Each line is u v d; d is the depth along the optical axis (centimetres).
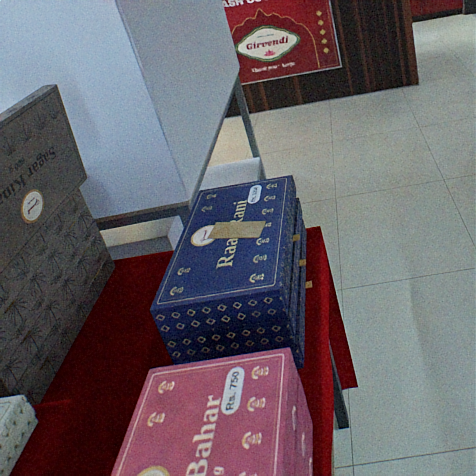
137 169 118.1
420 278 175.6
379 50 336.4
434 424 127.1
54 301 86.9
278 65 337.5
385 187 234.3
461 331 151.9
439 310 160.9
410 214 211.3
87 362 85.2
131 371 81.7
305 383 74.0
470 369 139.6
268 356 60.8
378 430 128.2
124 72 108.1
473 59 378.6
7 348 74.7
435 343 149.6
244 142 310.5
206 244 82.4
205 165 147.3
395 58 339.2
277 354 60.8
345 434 128.8
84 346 88.8
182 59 139.7
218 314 71.0
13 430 57.7
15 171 77.3
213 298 70.1
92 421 67.1
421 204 216.6
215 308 70.5
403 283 174.8
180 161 121.5
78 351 87.9
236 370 59.7
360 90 348.1
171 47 131.8
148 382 60.3
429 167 244.0
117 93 109.9
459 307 160.6
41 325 82.7
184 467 49.9
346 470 120.6
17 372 75.8
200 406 56.0
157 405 57.1
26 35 103.0
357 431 128.9
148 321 91.8
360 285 177.6
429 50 418.7
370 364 146.8
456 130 275.3
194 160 132.9
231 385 57.9
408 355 147.4
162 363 82.2
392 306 165.9
